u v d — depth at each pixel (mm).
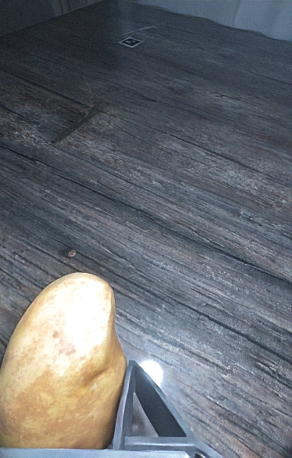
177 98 485
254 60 589
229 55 602
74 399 91
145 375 104
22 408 88
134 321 247
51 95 481
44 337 89
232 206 334
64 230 306
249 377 222
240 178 364
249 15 676
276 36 663
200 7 732
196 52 607
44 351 88
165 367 225
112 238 301
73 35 650
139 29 683
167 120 443
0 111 447
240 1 657
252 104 479
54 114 445
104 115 447
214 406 209
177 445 80
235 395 214
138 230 308
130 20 721
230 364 227
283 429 202
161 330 243
